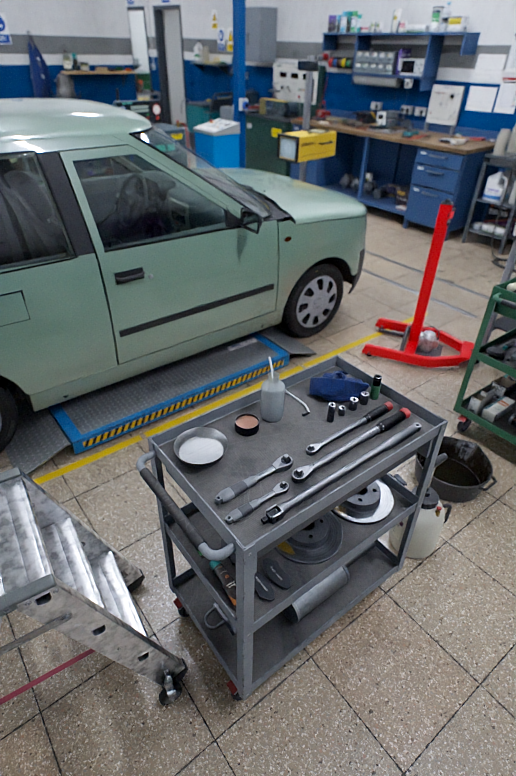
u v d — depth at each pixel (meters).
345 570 1.728
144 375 2.931
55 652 1.719
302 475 1.273
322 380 1.552
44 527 1.505
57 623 1.158
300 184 3.654
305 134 4.736
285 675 1.665
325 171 6.421
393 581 1.956
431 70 5.328
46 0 6.245
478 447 2.423
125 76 7.171
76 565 1.399
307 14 6.498
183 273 2.588
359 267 3.524
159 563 2.006
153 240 2.489
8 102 2.498
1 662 1.693
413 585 1.944
